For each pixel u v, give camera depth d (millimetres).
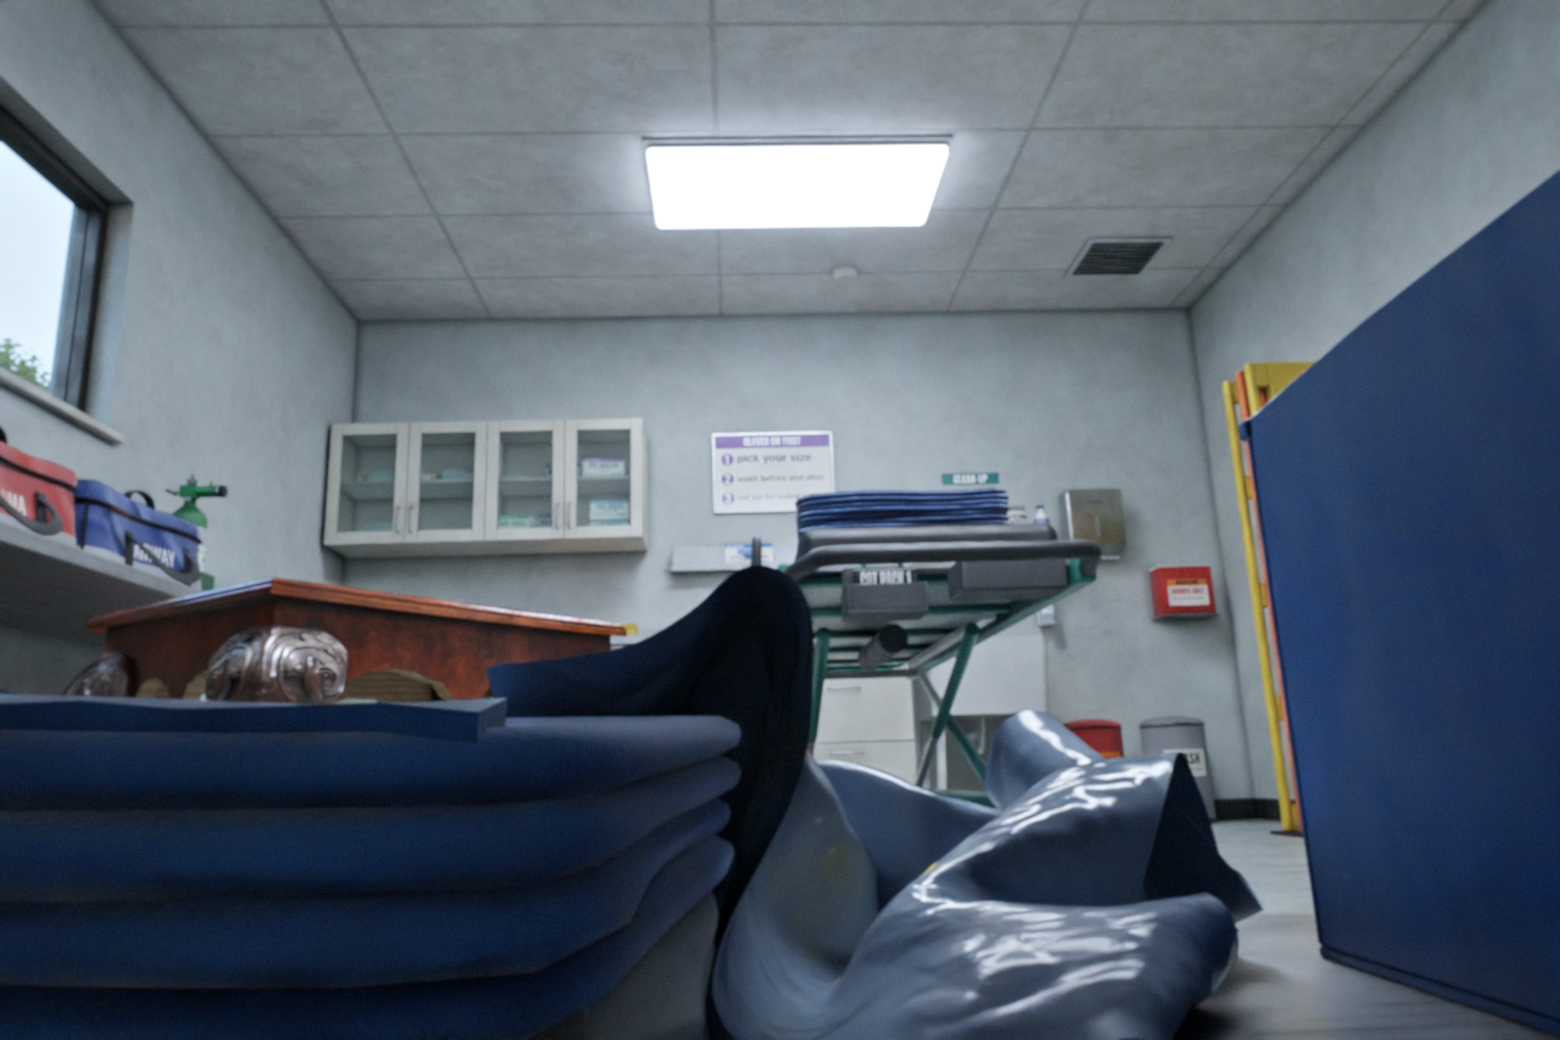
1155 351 5859
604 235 4910
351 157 4234
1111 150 4372
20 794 123
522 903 125
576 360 5722
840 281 5355
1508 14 3479
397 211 4643
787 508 5568
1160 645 5484
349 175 4358
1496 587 278
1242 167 4532
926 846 401
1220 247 5235
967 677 4815
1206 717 5408
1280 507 394
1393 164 4093
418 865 121
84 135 3296
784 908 357
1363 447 338
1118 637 5486
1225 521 5550
